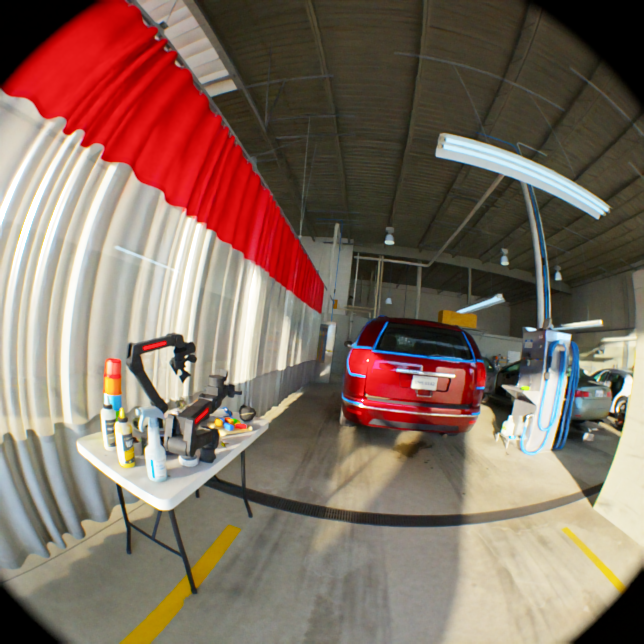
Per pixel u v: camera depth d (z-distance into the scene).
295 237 3.955
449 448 2.810
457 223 7.197
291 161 5.531
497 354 9.132
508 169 1.575
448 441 3.075
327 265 10.580
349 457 2.514
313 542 1.165
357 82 2.766
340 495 1.750
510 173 1.595
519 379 2.933
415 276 14.378
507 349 9.043
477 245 8.408
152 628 0.283
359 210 7.909
